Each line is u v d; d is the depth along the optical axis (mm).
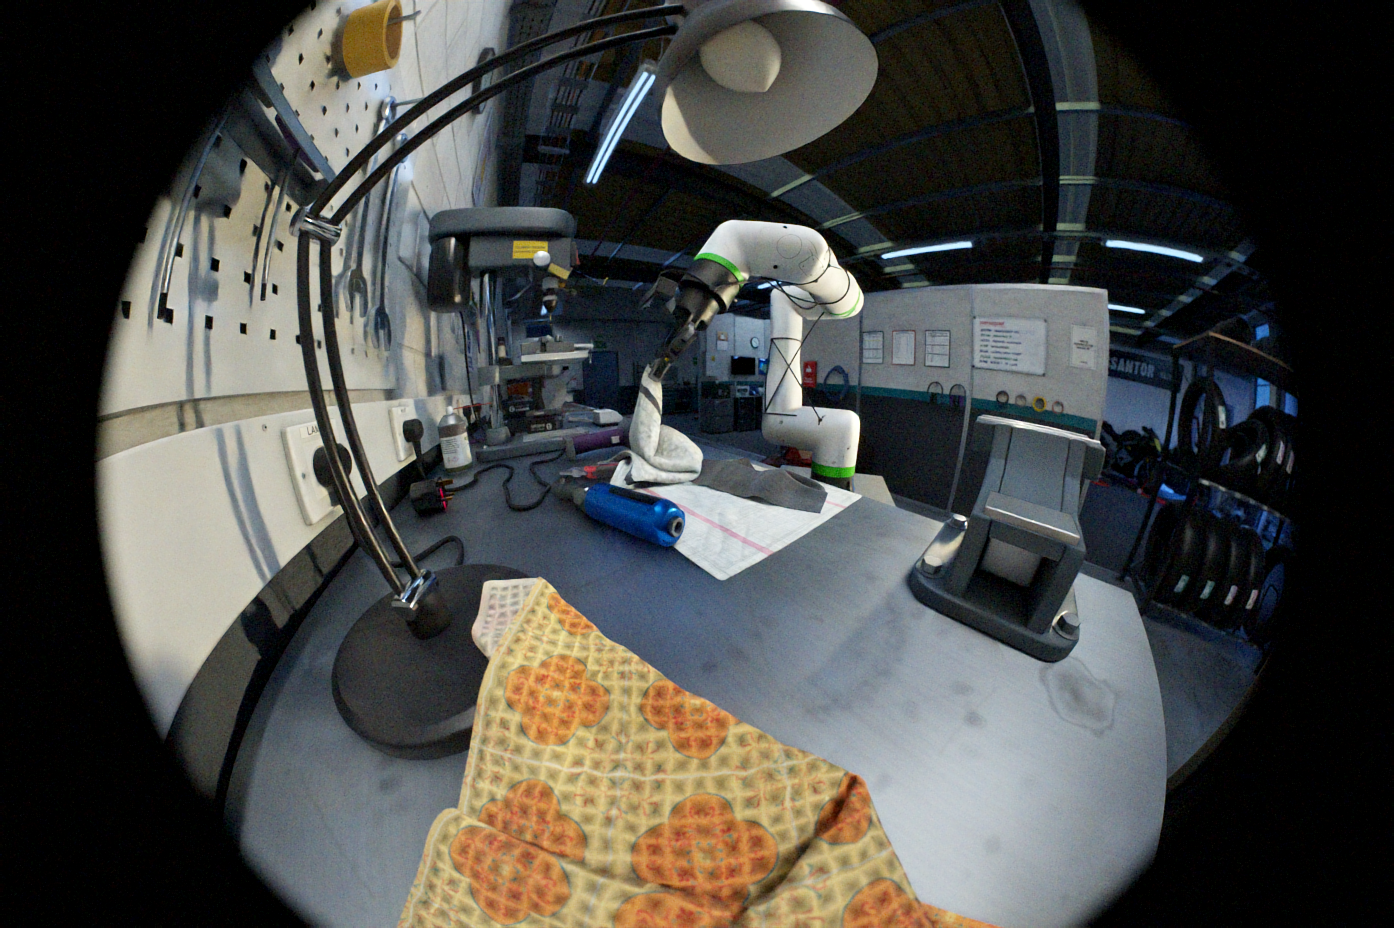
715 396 5656
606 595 207
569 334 7567
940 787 57
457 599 154
